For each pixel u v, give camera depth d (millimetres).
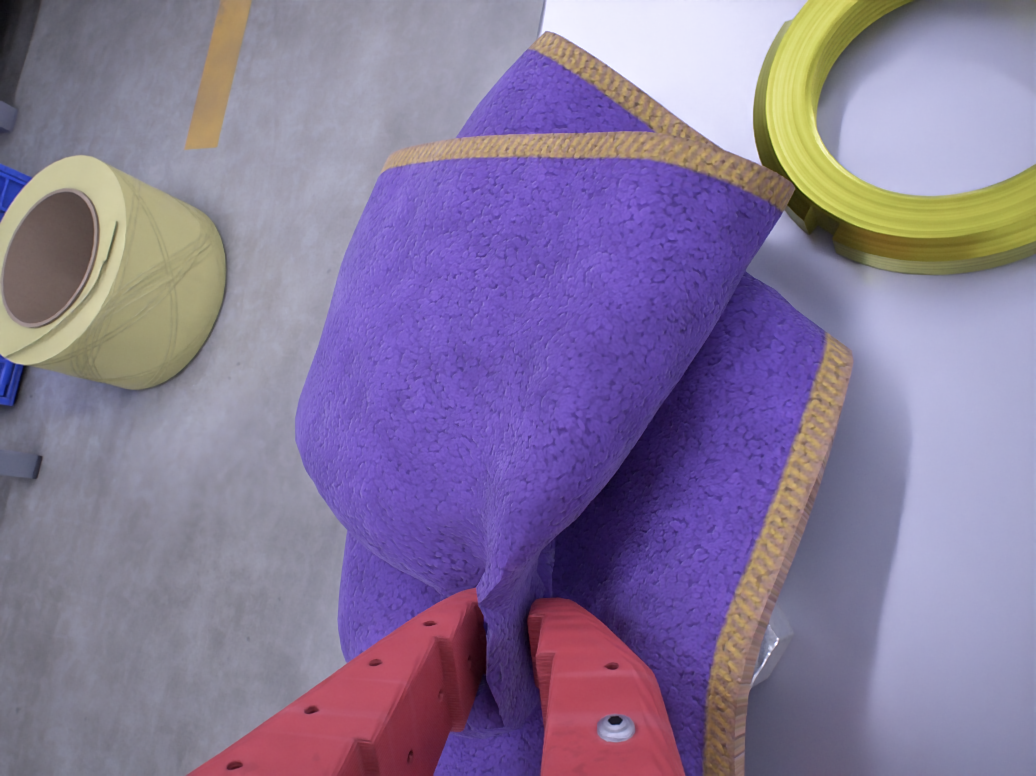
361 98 1228
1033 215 104
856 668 109
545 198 112
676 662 100
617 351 99
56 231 1268
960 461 109
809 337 109
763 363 108
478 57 1142
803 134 120
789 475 100
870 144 123
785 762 111
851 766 107
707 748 95
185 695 1132
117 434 1312
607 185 105
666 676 101
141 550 1231
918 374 113
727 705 93
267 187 1278
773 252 126
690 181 101
